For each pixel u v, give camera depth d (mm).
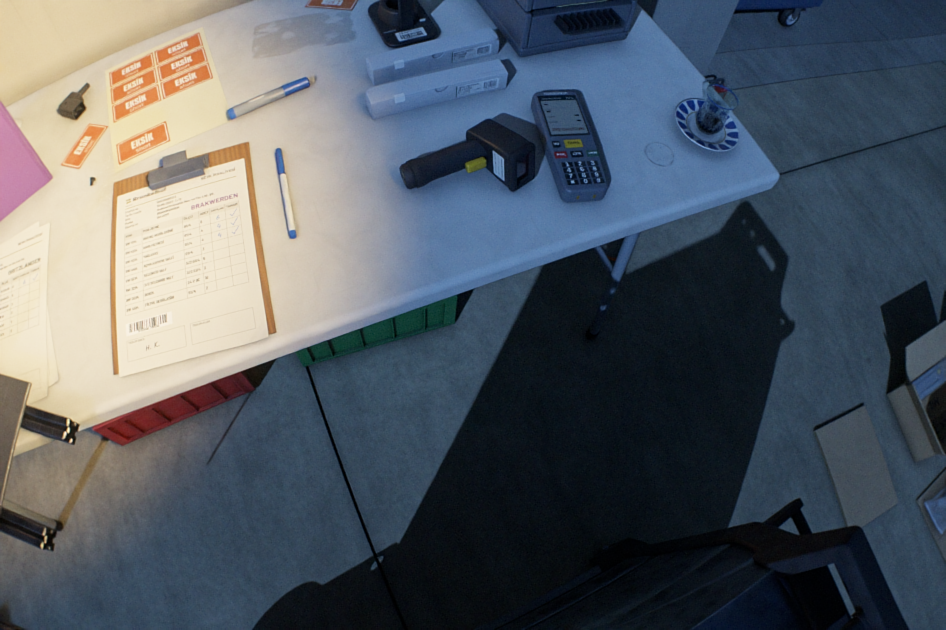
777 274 1663
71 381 677
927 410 1487
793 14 2148
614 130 882
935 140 2045
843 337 1588
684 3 1485
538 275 1616
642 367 1520
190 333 710
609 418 1460
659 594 684
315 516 1331
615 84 927
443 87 862
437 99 877
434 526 1336
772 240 1714
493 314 1562
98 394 673
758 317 1598
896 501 1365
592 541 1334
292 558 1286
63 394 668
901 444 1450
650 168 854
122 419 1235
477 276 771
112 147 836
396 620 1242
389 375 1481
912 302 1660
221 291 735
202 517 1309
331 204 800
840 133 1965
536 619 985
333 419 1429
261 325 718
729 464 1420
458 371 1494
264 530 1308
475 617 1253
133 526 1282
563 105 857
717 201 860
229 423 1409
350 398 1452
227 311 724
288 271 755
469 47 903
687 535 1344
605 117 892
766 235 1720
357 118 867
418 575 1288
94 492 1306
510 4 878
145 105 875
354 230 784
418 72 910
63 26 846
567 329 1554
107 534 1266
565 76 927
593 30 925
